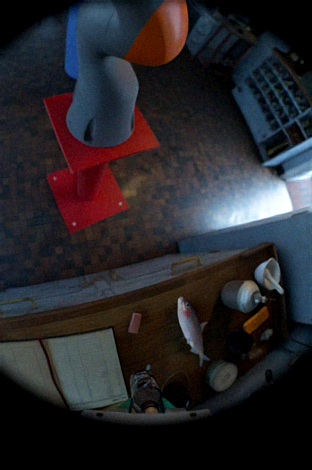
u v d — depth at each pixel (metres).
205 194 1.711
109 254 1.293
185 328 0.407
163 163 1.635
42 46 1.535
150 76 1.905
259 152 2.195
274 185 2.181
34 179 1.233
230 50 2.008
